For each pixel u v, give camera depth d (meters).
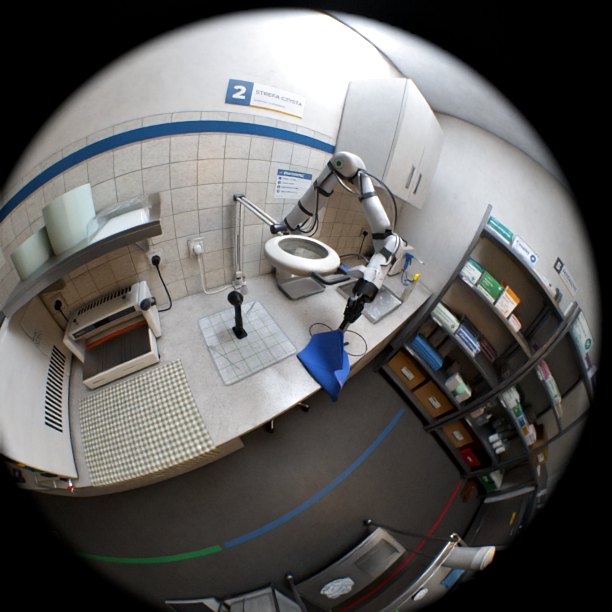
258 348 0.659
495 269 0.726
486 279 0.642
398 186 0.575
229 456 1.037
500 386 0.612
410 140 0.378
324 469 1.055
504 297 0.551
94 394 0.377
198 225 0.596
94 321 0.382
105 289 0.484
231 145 0.420
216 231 0.661
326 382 0.581
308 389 0.581
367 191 0.445
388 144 0.407
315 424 1.305
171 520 0.561
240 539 0.592
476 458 0.749
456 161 0.586
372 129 0.407
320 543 0.612
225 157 0.448
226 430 0.448
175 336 0.631
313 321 0.802
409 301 1.095
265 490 0.904
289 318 0.792
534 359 0.354
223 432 0.442
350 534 0.656
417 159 0.481
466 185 0.642
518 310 0.603
